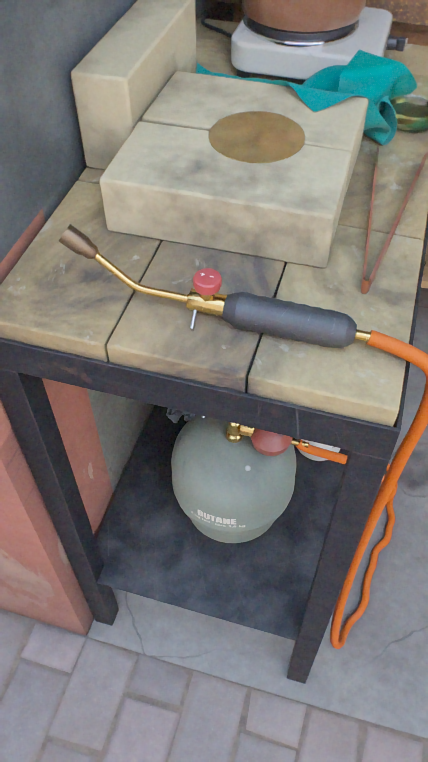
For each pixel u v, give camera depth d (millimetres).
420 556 1307
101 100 688
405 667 1173
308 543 1108
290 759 1082
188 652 1194
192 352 581
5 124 603
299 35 833
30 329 603
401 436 1488
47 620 1212
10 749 1094
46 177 699
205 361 575
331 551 747
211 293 570
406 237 679
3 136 605
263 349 583
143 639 1209
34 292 632
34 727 1116
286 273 645
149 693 1153
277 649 1196
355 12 825
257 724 1118
